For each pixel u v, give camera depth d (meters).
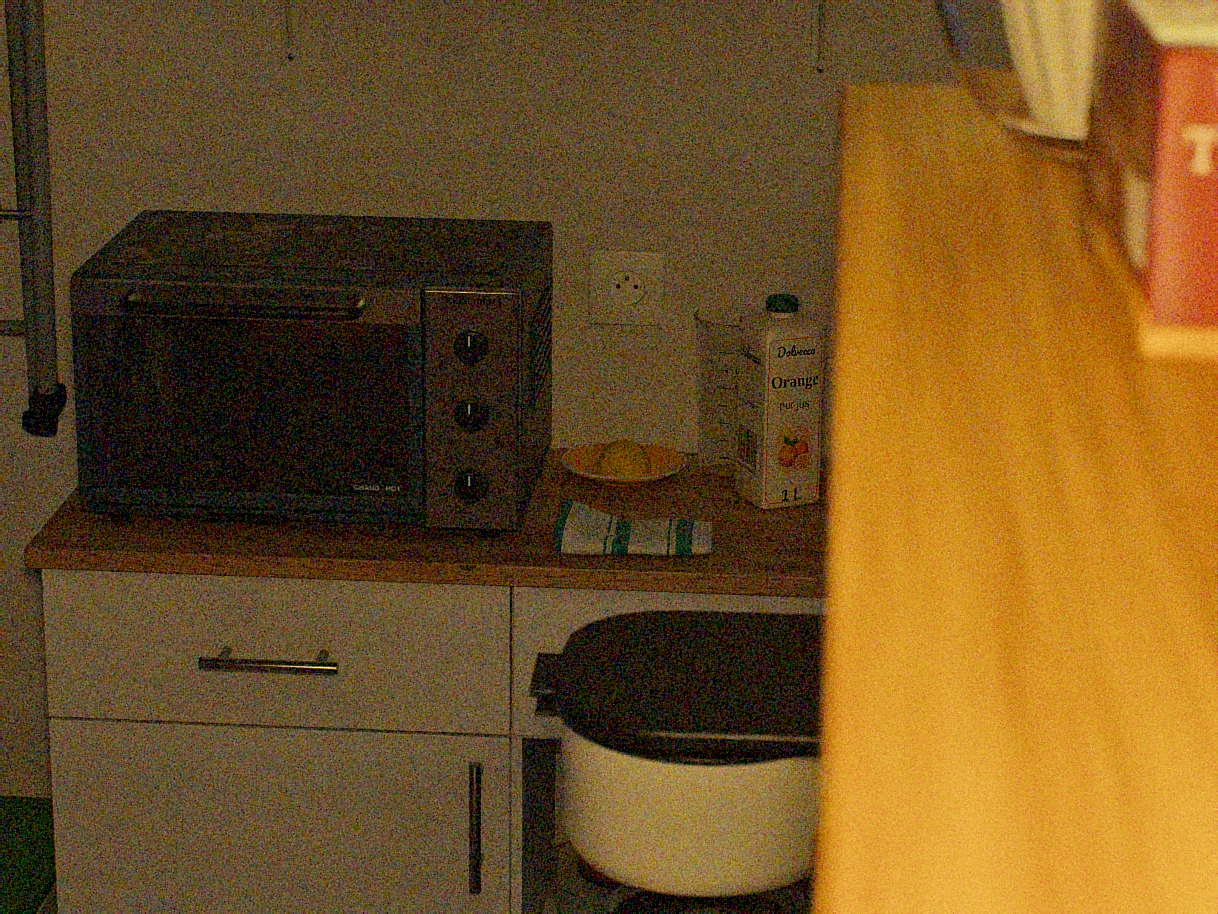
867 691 0.469
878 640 0.492
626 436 3.173
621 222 3.104
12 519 3.256
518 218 3.111
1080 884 0.401
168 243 2.920
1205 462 0.594
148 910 2.937
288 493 2.834
